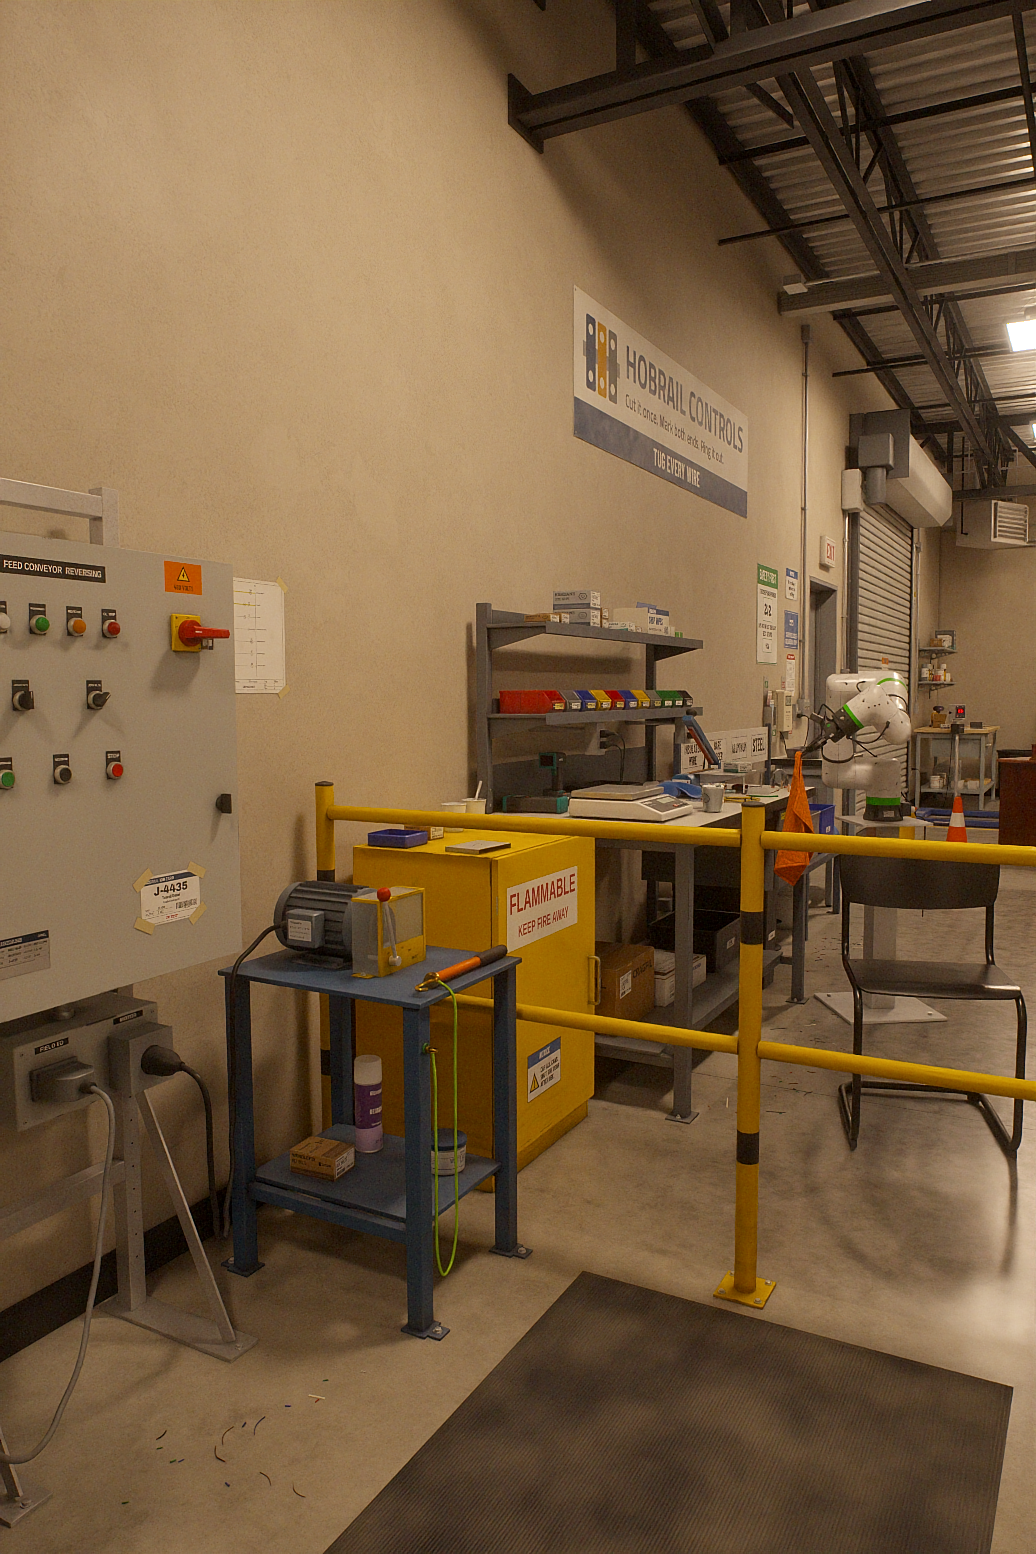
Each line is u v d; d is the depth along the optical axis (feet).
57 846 5.640
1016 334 21.941
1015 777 26.632
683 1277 7.779
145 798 6.157
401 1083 9.511
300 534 9.082
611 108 11.757
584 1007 10.481
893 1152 9.876
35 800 5.513
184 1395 6.444
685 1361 6.748
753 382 20.341
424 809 10.892
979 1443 5.946
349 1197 7.518
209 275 8.052
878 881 11.145
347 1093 8.838
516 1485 5.672
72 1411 6.281
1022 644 42.514
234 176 8.237
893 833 14.095
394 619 10.325
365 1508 5.526
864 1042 13.013
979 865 10.882
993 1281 7.662
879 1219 8.611
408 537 10.484
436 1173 7.001
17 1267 6.857
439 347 10.847
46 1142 7.034
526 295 12.408
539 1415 6.241
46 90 6.740
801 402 23.532
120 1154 7.226
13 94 6.535
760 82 16.200
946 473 35.389
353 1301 7.481
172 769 6.331
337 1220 7.397
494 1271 7.877
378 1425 6.184
